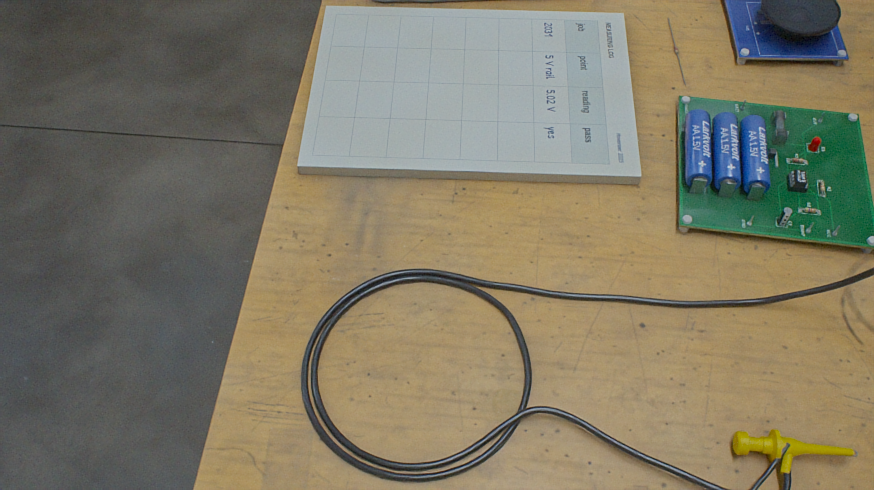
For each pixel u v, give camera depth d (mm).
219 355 1402
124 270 1496
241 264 1501
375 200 497
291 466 408
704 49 565
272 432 418
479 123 519
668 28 577
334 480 404
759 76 551
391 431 418
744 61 555
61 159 1639
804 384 430
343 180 506
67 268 1500
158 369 1389
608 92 533
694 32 574
